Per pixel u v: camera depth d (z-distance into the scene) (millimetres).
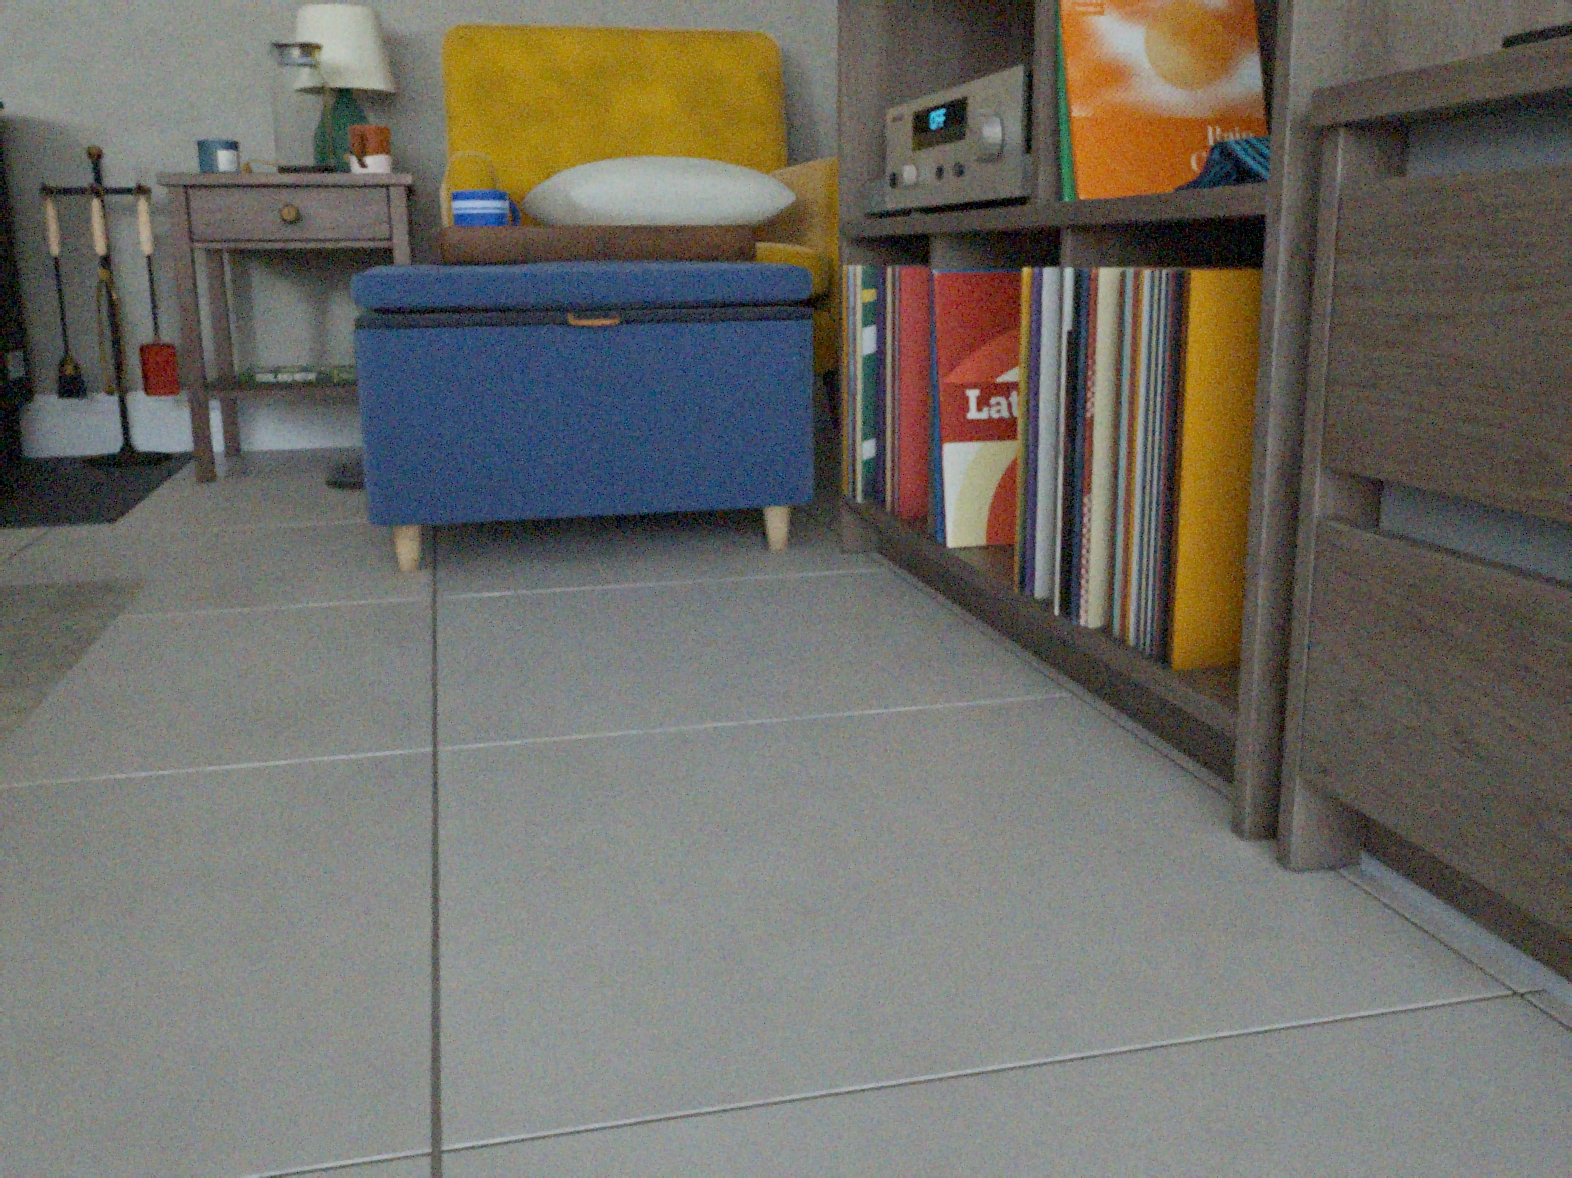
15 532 2321
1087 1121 713
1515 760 772
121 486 2757
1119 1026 800
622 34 3122
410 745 1278
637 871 1009
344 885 992
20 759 1253
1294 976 853
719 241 2047
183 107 3136
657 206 2567
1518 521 824
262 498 2628
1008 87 1460
